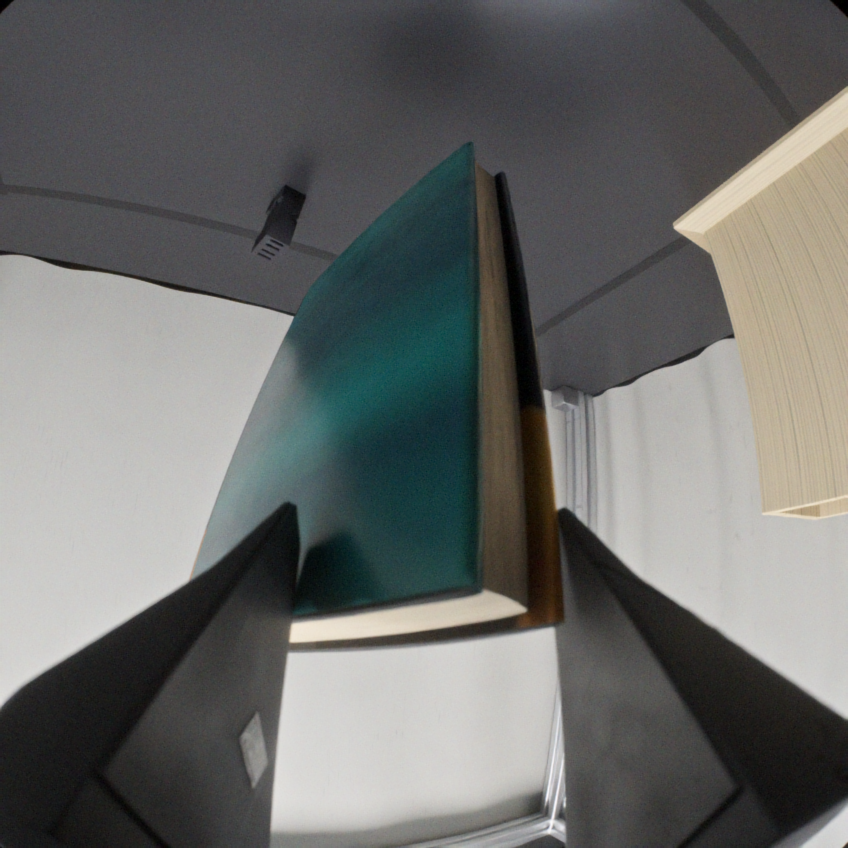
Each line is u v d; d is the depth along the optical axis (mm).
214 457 551
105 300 518
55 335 478
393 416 97
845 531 352
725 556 520
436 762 570
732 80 211
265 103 296
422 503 76
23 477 419
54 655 378
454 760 579
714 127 262
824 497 226
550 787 607
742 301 321
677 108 257
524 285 139
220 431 562
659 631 51
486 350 107
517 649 686
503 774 608
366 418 104
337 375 134
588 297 542
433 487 76
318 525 96
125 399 511
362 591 74
